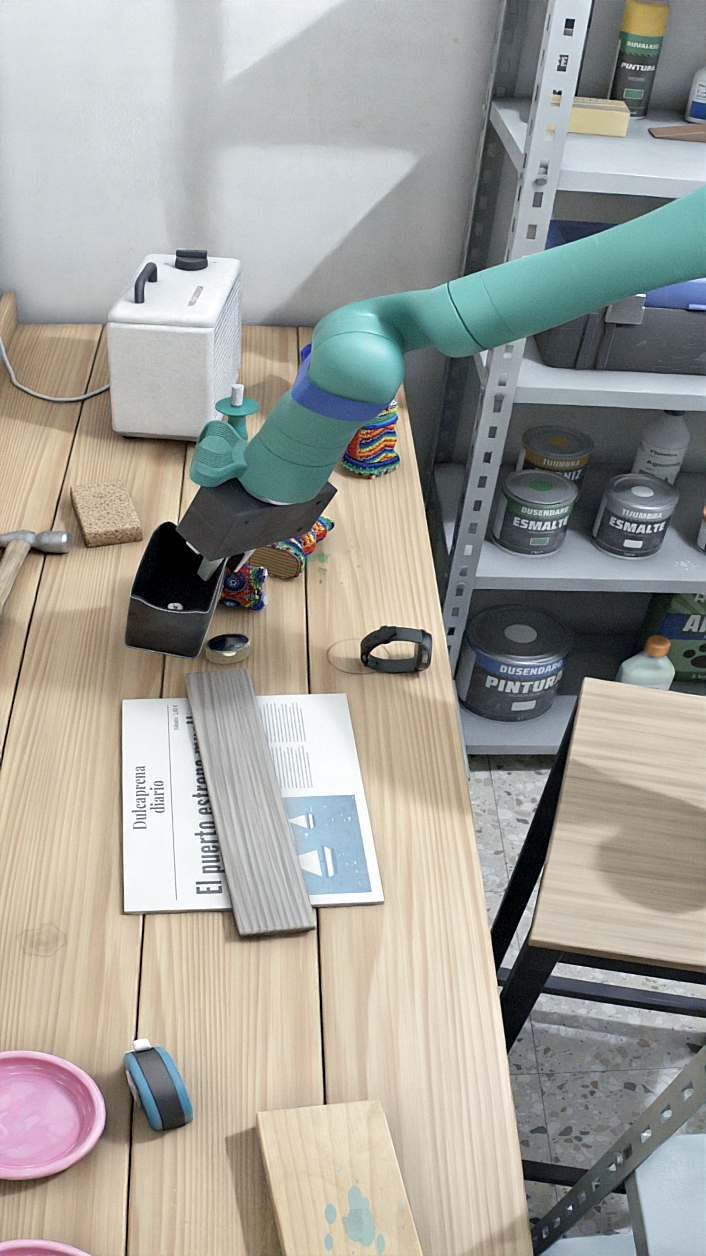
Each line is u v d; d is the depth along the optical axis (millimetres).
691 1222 818
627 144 1480
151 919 1076
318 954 1077
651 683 2215
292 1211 837
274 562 1431
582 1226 1671
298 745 1238
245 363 1834
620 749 1264
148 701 1274
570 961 1103
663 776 1238
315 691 1308
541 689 2249
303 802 1182
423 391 2058
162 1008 1007
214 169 1719
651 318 1612
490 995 1033
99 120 1646
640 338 1640
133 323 1497
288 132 1675
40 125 1646
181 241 1814
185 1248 842
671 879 1138
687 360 1672
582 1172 1617
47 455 1620
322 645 1363
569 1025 1947
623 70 1522
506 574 1929
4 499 1541
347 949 1064
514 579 1930
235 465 1091
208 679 1289
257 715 1253
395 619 1402
